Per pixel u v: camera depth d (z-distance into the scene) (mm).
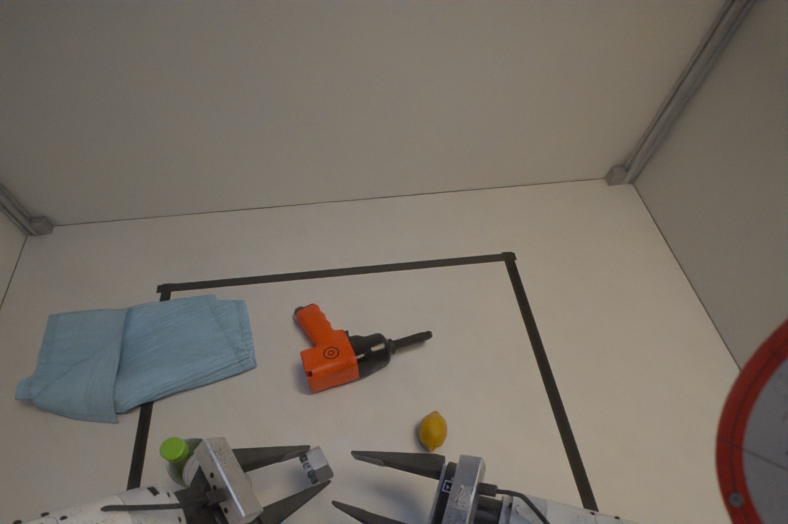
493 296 723
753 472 131
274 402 645
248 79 627
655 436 600
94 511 290
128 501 308
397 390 647
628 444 596
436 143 747
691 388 632
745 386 134
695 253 705
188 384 636
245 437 620
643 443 596
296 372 668
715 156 652
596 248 764
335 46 597
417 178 810
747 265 617
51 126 664
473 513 361
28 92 617
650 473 577
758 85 578
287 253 784
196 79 621
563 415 619
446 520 354
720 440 144
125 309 732
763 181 583
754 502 130
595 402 627
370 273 755
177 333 702
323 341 638
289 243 795
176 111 659
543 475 580
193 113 664
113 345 651
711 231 671
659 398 627
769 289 589
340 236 799
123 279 768
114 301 746
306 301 731
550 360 662
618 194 825
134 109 651
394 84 651
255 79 627
